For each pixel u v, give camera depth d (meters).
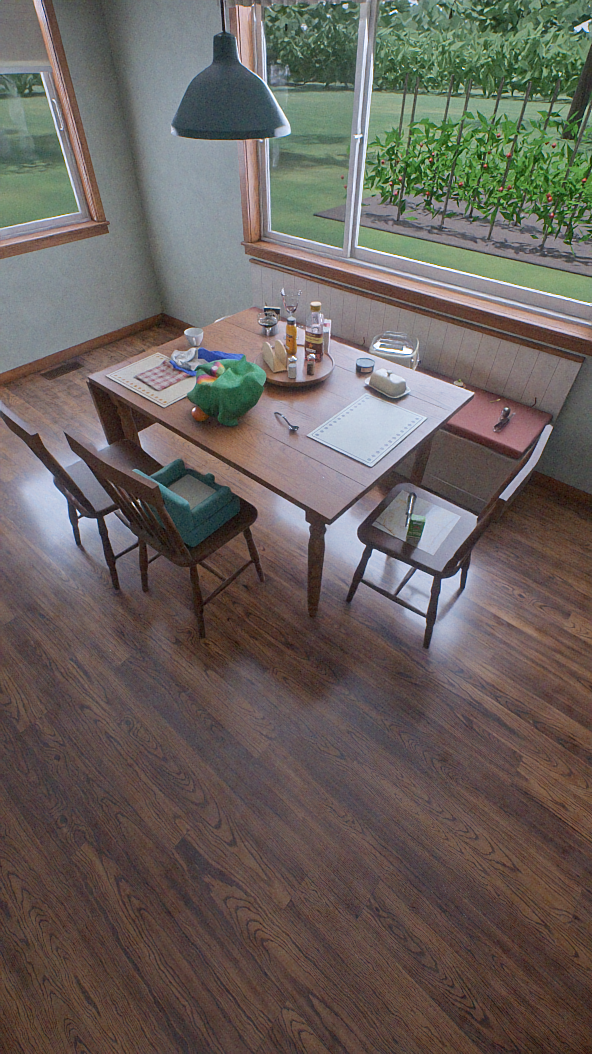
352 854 1.466
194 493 1.814
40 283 3.335
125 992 1.251
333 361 2.039
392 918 1.360
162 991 1.252
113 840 1.489
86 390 3.410
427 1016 1.223
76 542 2.344
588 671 1.899
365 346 2.938
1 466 2.795
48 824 1.518
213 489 1.831
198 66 2.665
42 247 3.226
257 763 1.650
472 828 1.517
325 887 1.409
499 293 2.403
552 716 1.771
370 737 1.714
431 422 1.799
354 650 1.960
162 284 3.977
